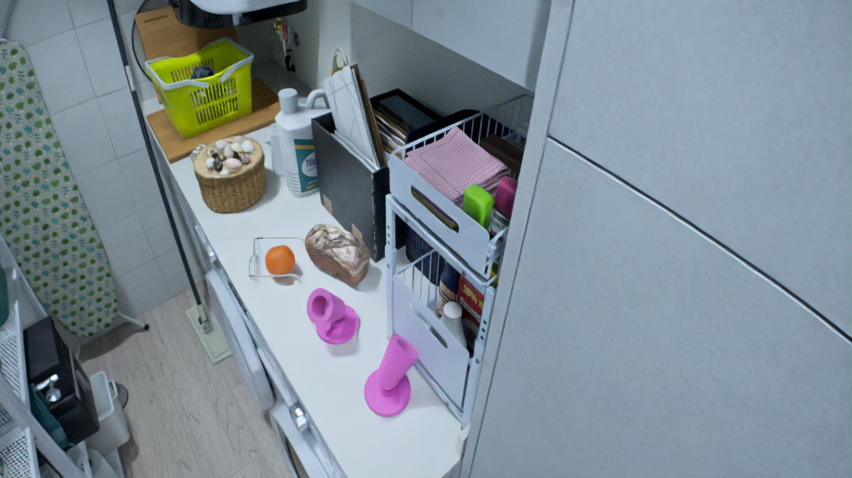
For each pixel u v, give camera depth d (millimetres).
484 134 1090
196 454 1702
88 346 2002
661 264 348
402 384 884
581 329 446
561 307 458
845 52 198
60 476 1052
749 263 293
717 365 335
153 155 1703
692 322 342
